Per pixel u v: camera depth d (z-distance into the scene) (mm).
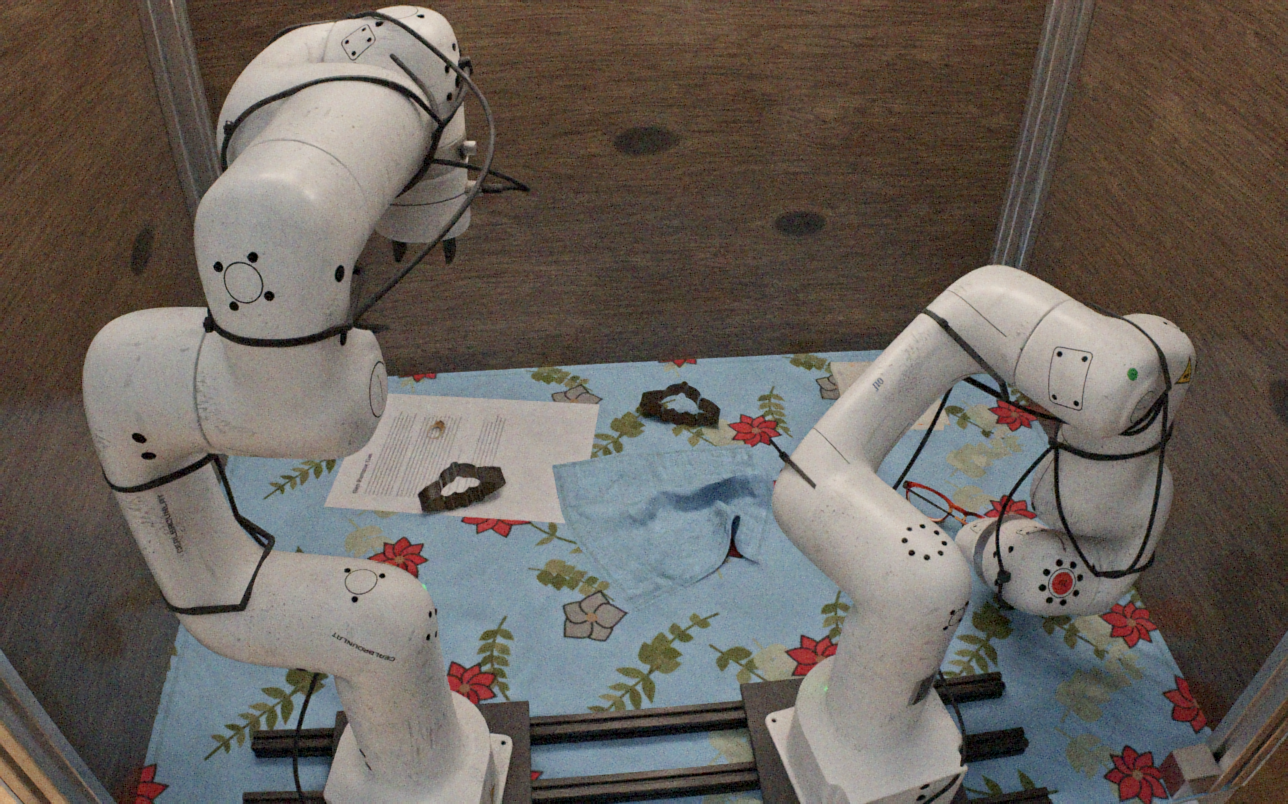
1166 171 897
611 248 1184
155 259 944
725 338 1293
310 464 1143
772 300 1260
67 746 624
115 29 833
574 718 864
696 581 1014
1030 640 956
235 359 450
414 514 1083
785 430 1201
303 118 467
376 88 511
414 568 1023
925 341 706
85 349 781
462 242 1155
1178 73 855
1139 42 912
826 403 1243
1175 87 863
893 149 1131
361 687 625
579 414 1219
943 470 1149
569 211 1144
